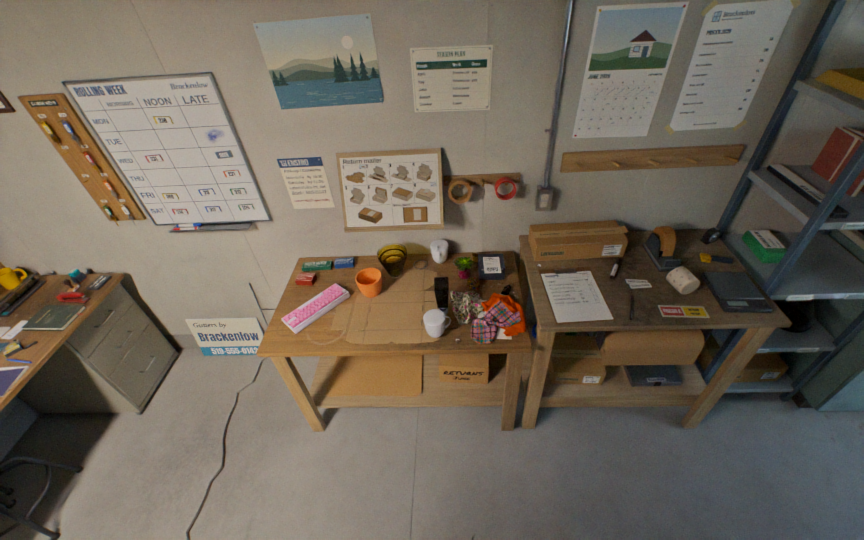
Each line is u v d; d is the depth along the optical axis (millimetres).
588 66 1427
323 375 2191
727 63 1410
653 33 1353
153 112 1574
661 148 1613
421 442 2072
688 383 1946
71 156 1707
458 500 1852
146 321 2335
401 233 1960
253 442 2131
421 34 1377
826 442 1942
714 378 1774
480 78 1464
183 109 1563
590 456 1964
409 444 2068
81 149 1683
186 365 2551
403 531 1772
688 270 1563
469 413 2177
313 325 1707
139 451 2134
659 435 2020
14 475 2078
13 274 2078
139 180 1784
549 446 2014
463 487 1894
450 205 1843
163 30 1390
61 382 2081
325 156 1695
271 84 1502
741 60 1402
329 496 1902
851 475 1826
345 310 1758
